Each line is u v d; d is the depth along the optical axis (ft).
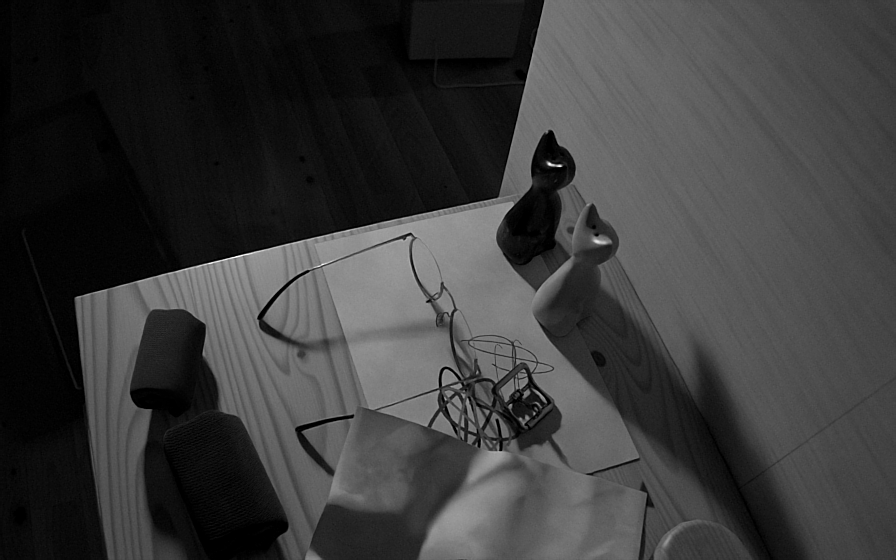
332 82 5.975
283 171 5.509
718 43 1.247
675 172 1.511
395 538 1.520
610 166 1.775
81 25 6.500
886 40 0.917
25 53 6.342
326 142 5.643
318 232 5.228
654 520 1.548
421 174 5.468
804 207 1.163
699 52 1.308
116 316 1.814
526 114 2.161
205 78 6.048
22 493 4.378
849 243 1.086
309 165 5.532
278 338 1.773
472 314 1.790
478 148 5.589
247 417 1.680
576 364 1.722
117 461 1.637
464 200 5.344
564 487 1.581
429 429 1.588
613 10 1.541
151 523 1.570
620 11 1.516
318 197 5.380
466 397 1.688
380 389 1.702
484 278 1.838
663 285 1.692
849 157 1.037
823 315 1.189
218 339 1.775
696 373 1.648
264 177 5.486
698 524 1.409
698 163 1.422
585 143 1.864
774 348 1.346
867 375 1.119
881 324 1.063
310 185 5.436
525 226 1.747
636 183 1.680
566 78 1.853
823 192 1.111
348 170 5.499
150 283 1.856
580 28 1.703
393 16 6.398
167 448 1.482
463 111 5.786
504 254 1.871
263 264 1.874
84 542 4.234
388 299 1.814
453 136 5.652
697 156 1.418
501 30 5.749
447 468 1.594
